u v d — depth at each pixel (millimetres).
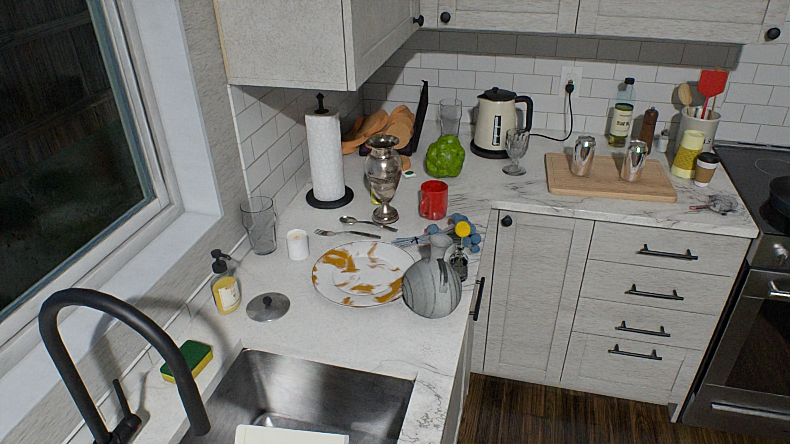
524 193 1717
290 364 1200
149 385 1074
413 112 2272
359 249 1436
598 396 2133
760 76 1847
